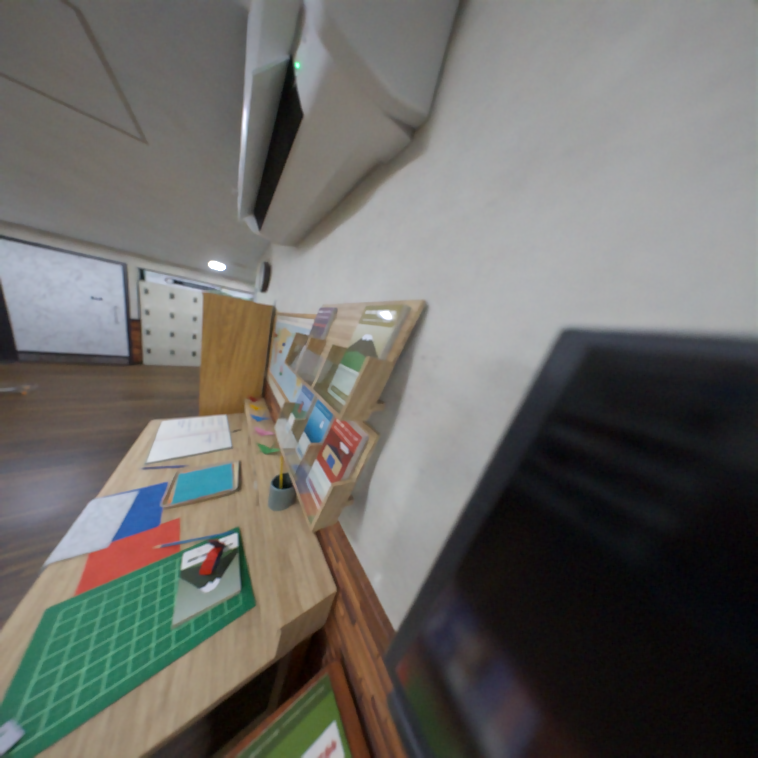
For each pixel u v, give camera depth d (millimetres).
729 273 109
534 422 112
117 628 372
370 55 232
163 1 398
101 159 924
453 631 142
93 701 303
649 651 79
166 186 1055
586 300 152
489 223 213
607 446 90
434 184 277
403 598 279
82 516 540
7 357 2723
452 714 139
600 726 87
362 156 365
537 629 106
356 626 352
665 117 128
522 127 193
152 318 3335
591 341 96
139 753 275
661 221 127
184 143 747
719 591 69
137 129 717
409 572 273
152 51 482
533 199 183
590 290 150
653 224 129
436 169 275
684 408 76
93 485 1232
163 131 709
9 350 2711
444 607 149
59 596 399
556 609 101
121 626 374
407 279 309
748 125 107
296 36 261
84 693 307
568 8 170
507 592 118
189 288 3493
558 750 97
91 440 1586
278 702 497
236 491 698
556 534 102
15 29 485
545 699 102
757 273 103
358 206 447
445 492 237
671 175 125
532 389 114
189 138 720
